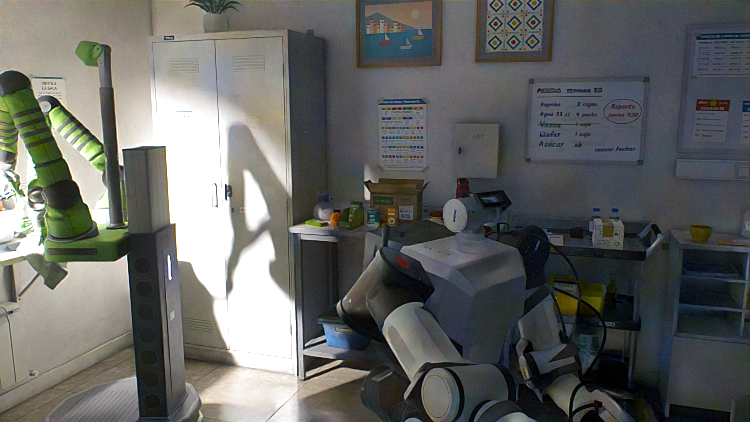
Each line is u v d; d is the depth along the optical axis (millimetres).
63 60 3313
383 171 3612
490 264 1182
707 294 3031
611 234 2835
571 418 1133
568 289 3002
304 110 3373
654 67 3046
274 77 3202
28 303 3182
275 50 3175
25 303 3165
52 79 3248
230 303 3532
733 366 2837
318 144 3576
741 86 2926
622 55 3085
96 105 3554
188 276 3600
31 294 3197
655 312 3237
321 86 3573
